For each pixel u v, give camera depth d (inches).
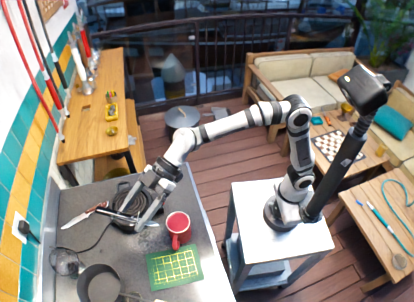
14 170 26.25
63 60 53.50
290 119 22.10
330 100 91.92
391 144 73.97
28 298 20.99
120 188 38.83
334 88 98.31
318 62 101.67
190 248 31.66
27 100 32.92
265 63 95.07
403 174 62.59
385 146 66.50
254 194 42.78
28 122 32.38
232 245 58.68
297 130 23.72
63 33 55.09
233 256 56.60
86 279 26.62
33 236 26.30
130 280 28.43
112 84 56.89
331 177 24.83
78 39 50.73
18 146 28.35
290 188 32.35
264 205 39.19
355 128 20.43
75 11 69.88
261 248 35.64
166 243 32.31
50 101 42.54
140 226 21.89
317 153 69.67
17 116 29.22
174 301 26.71
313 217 30.51
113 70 62.13
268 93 94.82
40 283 24.05
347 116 82.32
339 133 75.66
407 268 42.84
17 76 30.51
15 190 25.51
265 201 41.69
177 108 89.74
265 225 38.43
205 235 33.17
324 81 102.29
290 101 22.33
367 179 75.96
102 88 55.80
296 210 32.25
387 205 55.59
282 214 32.65
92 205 36.40
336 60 103.48
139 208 32.89
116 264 29.89
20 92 31.12
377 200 56.98
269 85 86.60
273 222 36.87
